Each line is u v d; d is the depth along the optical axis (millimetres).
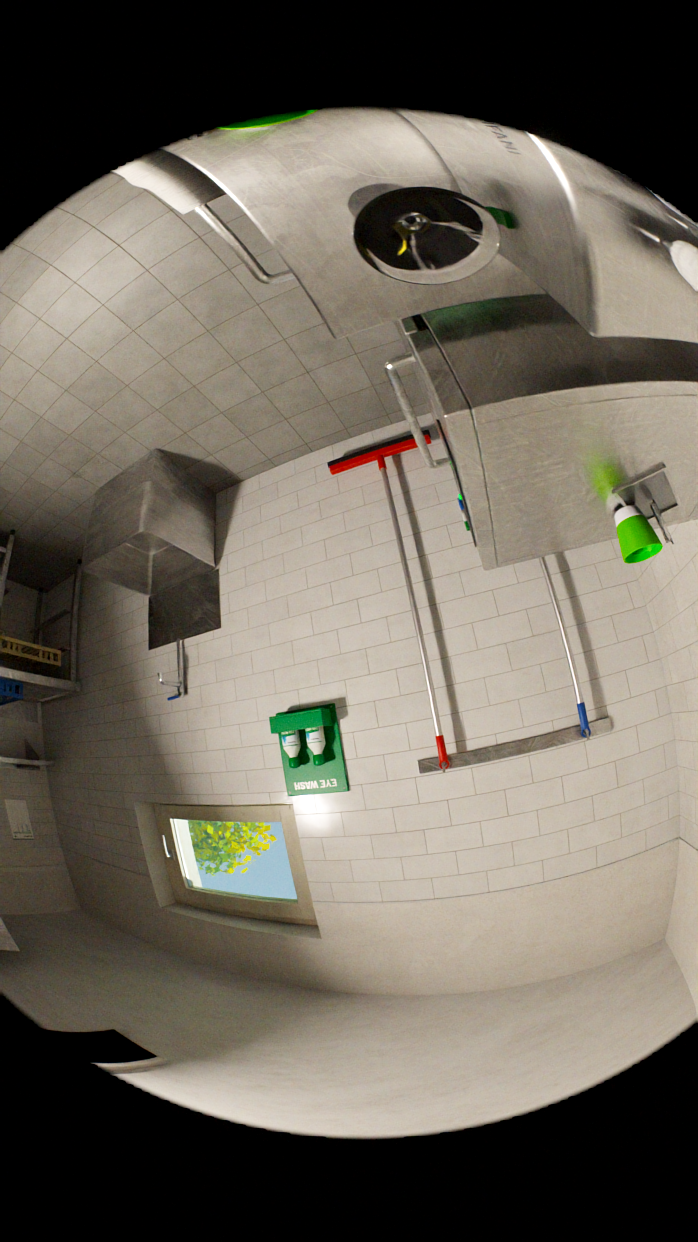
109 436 1408
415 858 1306
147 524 1461
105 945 1348
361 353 1327
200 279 836
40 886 1578
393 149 114
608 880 1039
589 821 1135
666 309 141
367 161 140
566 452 448
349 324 395
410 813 1355
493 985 1037
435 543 1554
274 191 176
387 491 1591
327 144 99
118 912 1693
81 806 1941
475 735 1348
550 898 1099
